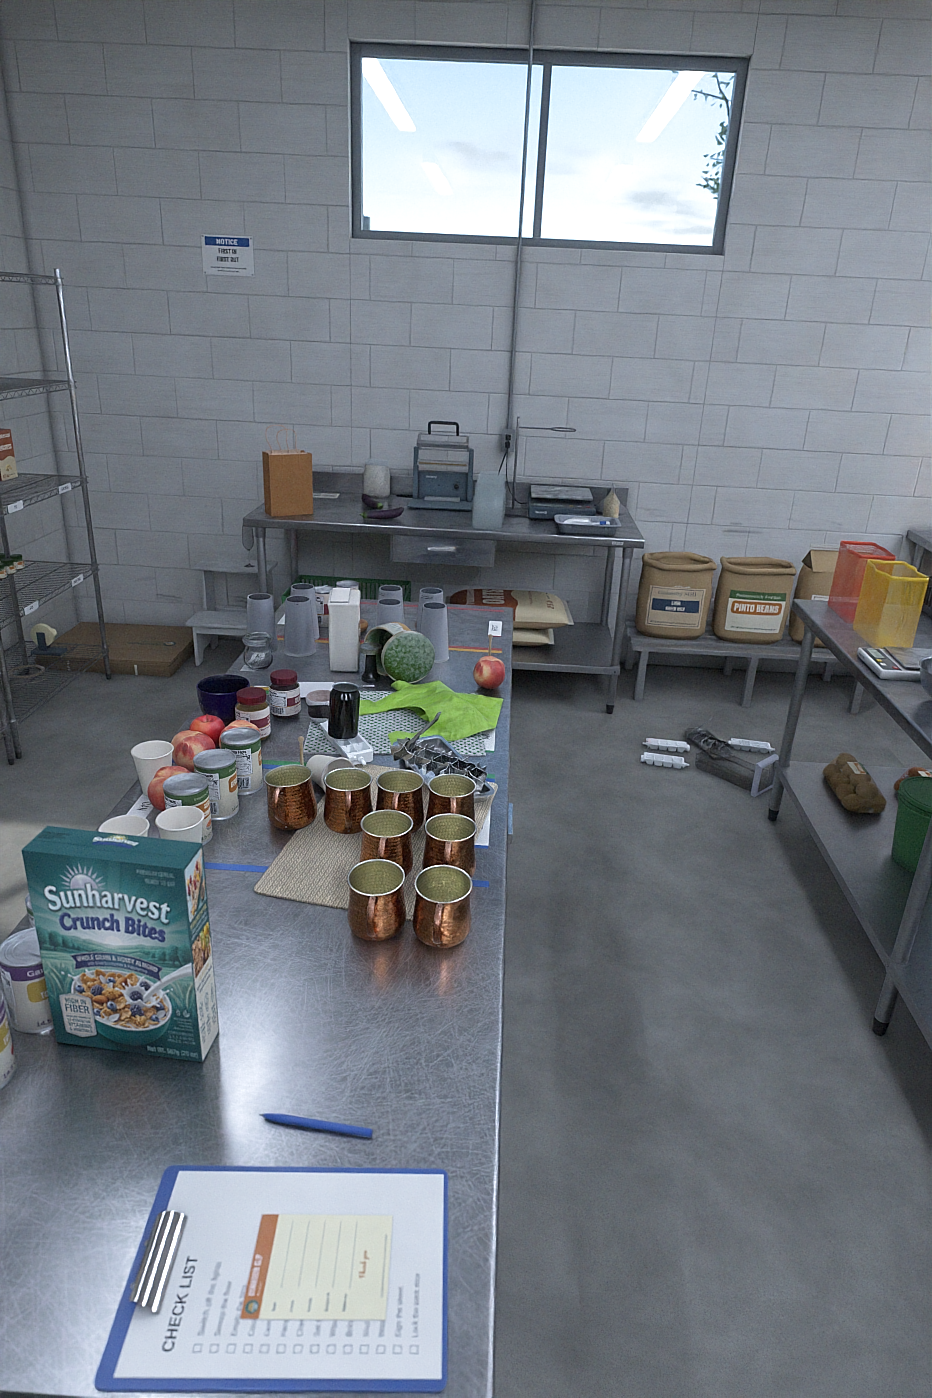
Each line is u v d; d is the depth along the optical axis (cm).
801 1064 235.7
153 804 166.8
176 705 426.3
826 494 464.3
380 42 401.1
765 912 296.3
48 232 433.7
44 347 454.8
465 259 429.3
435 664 247.4
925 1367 167.9
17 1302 86.4
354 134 417.2
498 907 147.3
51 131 416.7
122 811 169.5
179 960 108.2
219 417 464.1
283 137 413.0
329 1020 122.3
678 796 366.3
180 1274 89.1
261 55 400.9
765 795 370.4
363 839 150.3
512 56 402.2
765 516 470.3
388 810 154.9
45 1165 100.1
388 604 245.2
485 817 173.0
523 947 274.4
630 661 495.4
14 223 424.9
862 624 285.1
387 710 216.4
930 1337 173.0
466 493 456.9
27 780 354.6
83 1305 86.4
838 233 417.2
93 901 106.3
